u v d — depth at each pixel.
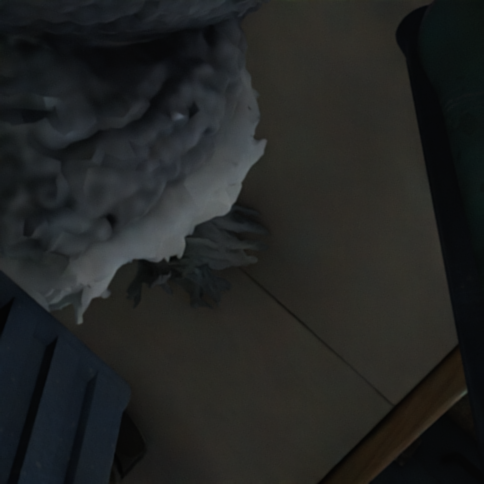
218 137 0.175
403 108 0.352
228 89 0.176
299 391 0.465
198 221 0.177
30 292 0.157
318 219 0.402
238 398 0.493
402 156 0.363
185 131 0.166
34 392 0.086
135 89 0.160
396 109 0.353
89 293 0.163
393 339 0.414
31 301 0.088
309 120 0.378
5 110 0.150
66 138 0.153
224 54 0.175
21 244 0.155
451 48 0.067
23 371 0.085
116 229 0.161
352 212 0.390
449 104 0.065
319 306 0.428
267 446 0.500
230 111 0.175
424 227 0.374
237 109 0.181
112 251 0.162
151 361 0.516
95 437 0.089
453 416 1.883
